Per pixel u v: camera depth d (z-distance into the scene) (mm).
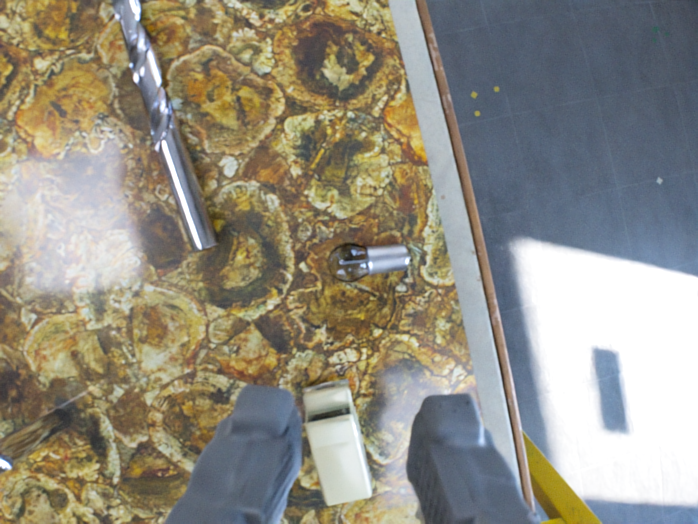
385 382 289
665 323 1129
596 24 1107
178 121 277
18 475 293
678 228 1122
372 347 289
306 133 285
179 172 269
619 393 1135
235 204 286
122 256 288
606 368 1134
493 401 290
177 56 284
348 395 273
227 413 290
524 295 1129
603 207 1121
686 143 1115
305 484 292
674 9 1104
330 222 286
